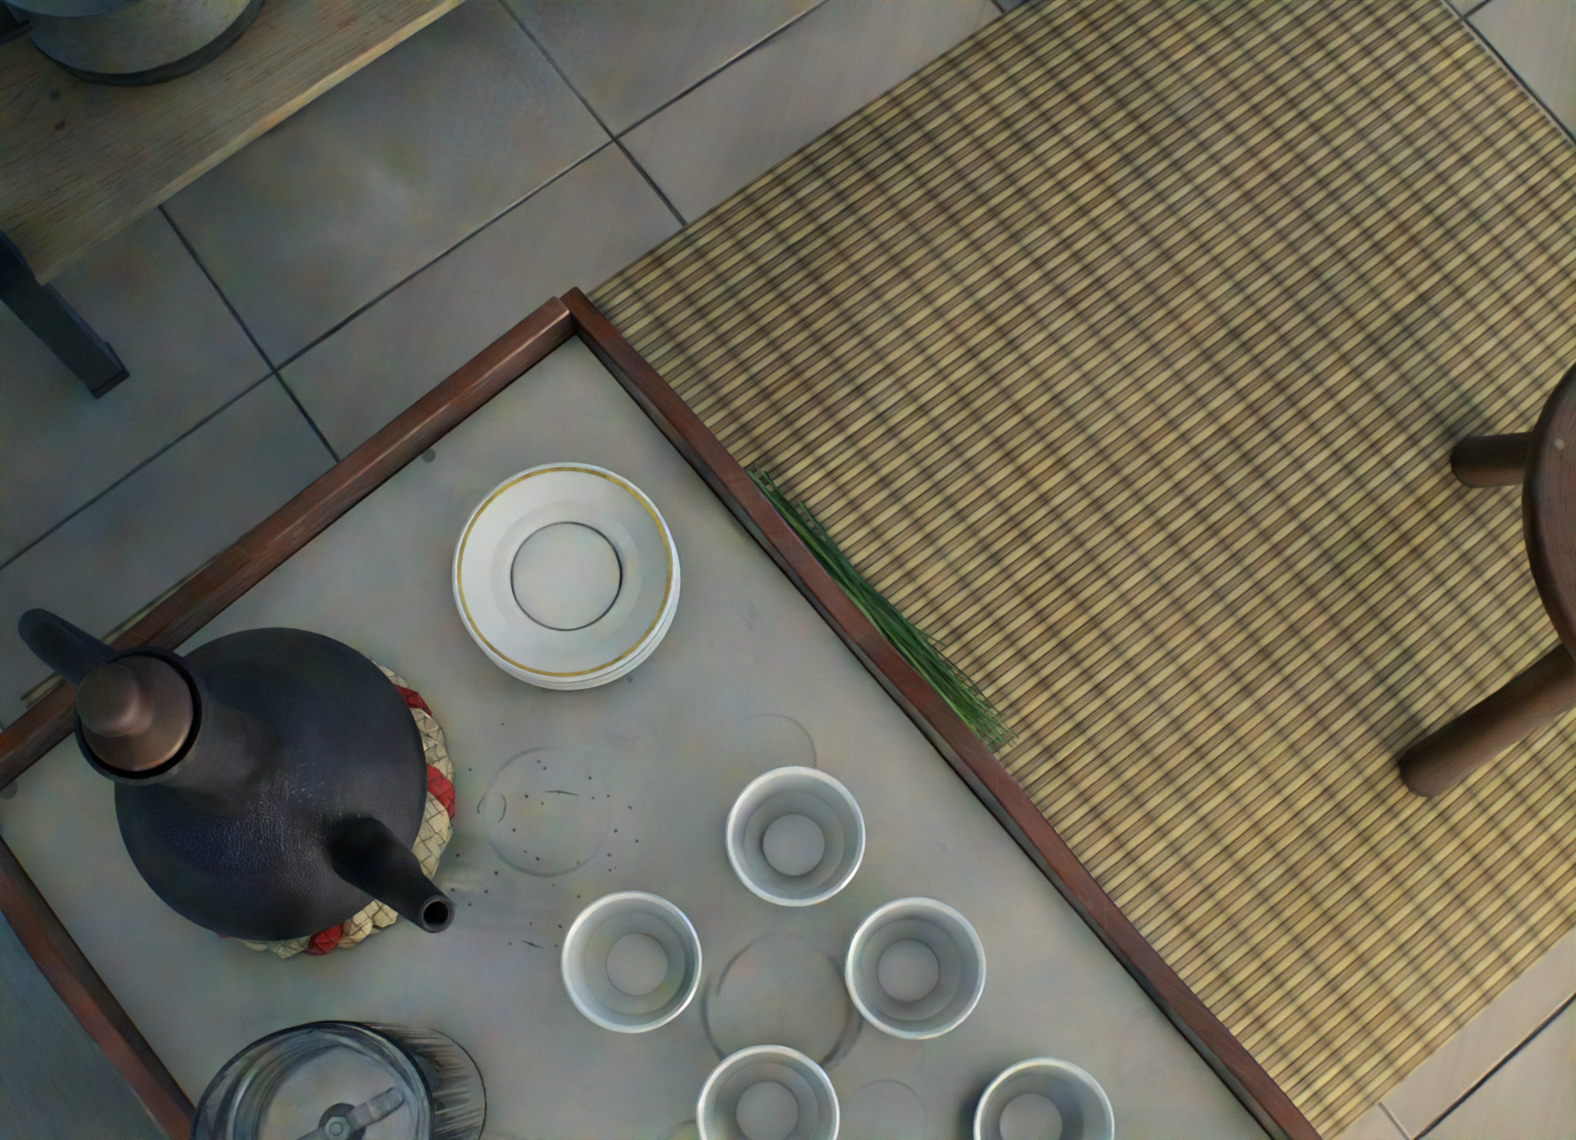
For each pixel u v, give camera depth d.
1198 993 1.289
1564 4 1.493
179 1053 0.854
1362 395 1.399
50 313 1.264
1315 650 1.350
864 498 1.379
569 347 0.940
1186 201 1.439
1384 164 1.448
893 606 1.342
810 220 1.434
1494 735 1.215
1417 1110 1.272
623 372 0.910
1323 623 1.355
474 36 1.482
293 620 0.906
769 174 1.447
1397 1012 1.284
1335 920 1.301
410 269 1.431
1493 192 1.442
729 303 1.417
